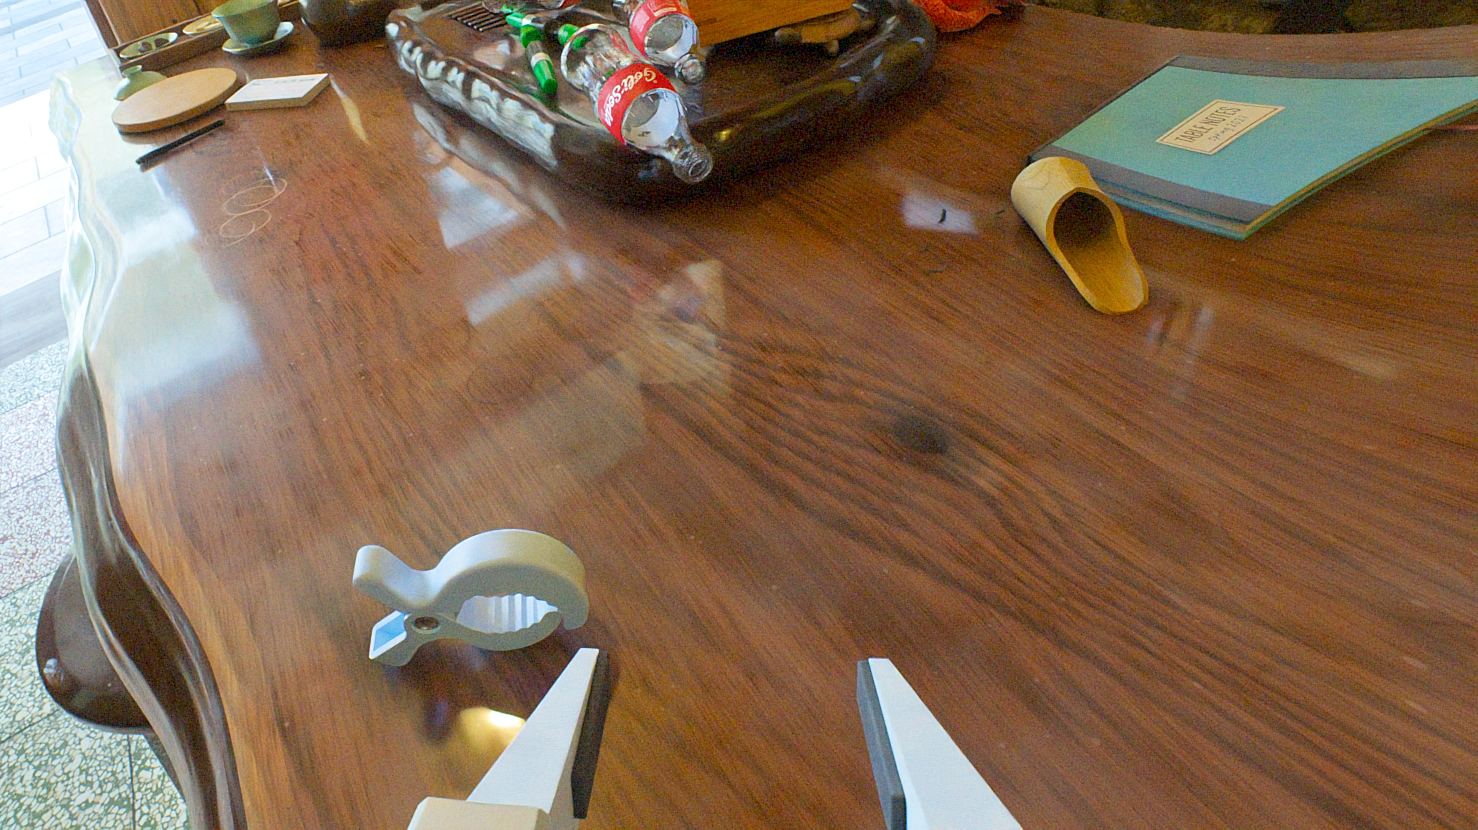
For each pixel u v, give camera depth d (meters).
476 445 0.439
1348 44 0.601
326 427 0.474
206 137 0.893
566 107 0.669
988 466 0.367
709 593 0.344
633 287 0.527
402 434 0.457
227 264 0.653
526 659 0.336
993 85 0.656
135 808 1.068
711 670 0.317
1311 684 0.282
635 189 0.577
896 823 0.115
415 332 0.532
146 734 0.605
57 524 1.535
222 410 0.505
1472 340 0.384
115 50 1.210
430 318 0.542
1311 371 0.377
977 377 0.412
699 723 0.302
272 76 1.022
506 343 0.505
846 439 0.396
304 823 0.297
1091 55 0.668
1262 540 0.317
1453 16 1.106
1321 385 0.370
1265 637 0.292
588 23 0.825
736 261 0.529
